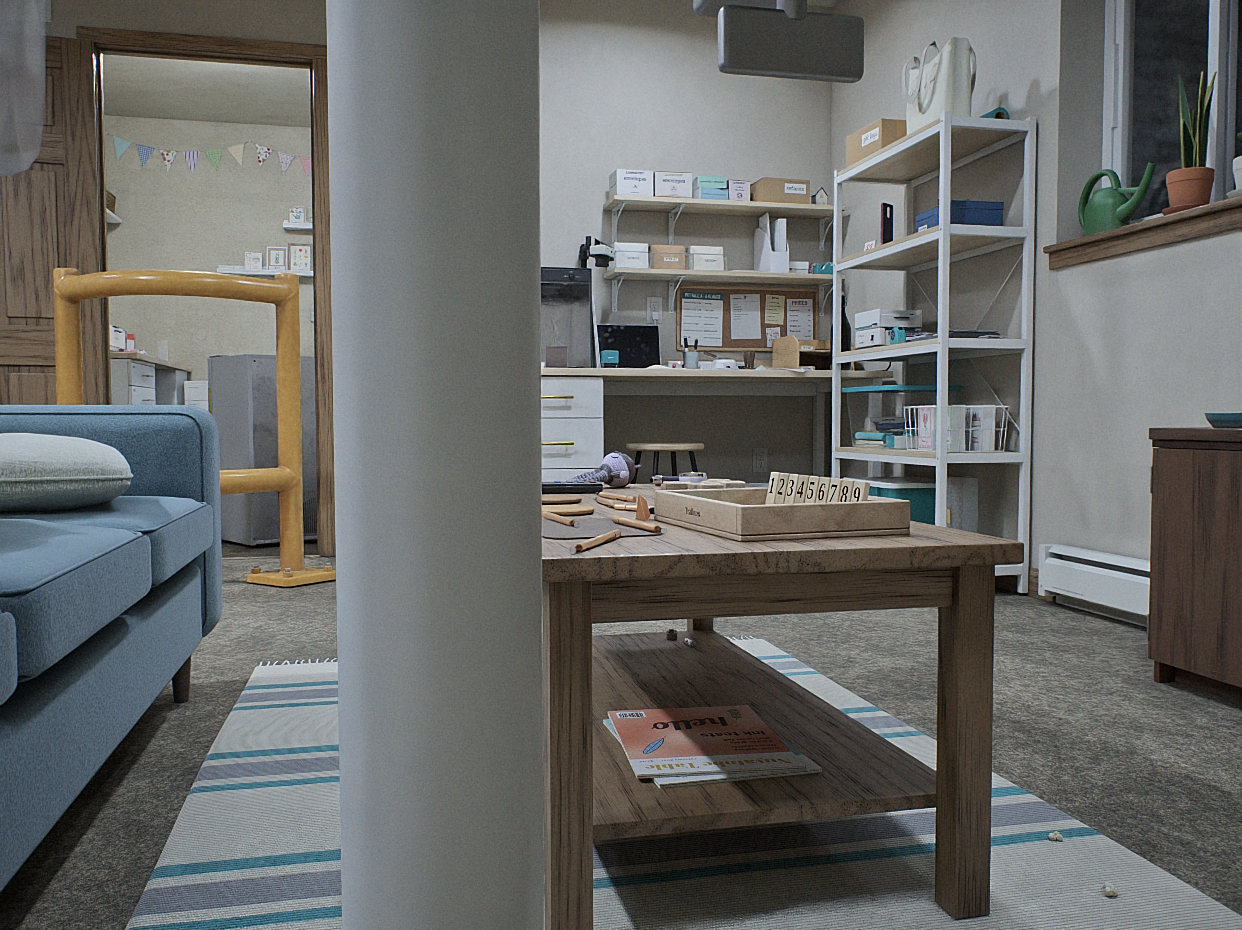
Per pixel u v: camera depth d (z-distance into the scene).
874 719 1.960
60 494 1.511
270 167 6.643
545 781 1.092
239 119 6.501
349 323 0.186
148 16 4.093
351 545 0.189
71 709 1.162
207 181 6.561
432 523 0.183
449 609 0.184
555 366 3.922
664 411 4.653
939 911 1.197
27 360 3.975
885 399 4.295
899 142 3.473
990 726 1.174
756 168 4.698
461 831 0.186
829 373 4.124
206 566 2.036
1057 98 3.186
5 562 1.049
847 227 4.620
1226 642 2.039
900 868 1.312
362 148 0.182
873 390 3.697
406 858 0.186
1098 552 2.987
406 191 0.180
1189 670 2.133
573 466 3.922
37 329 3.982
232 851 1.368
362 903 0.191
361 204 0.182
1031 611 3.075
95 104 4.045
